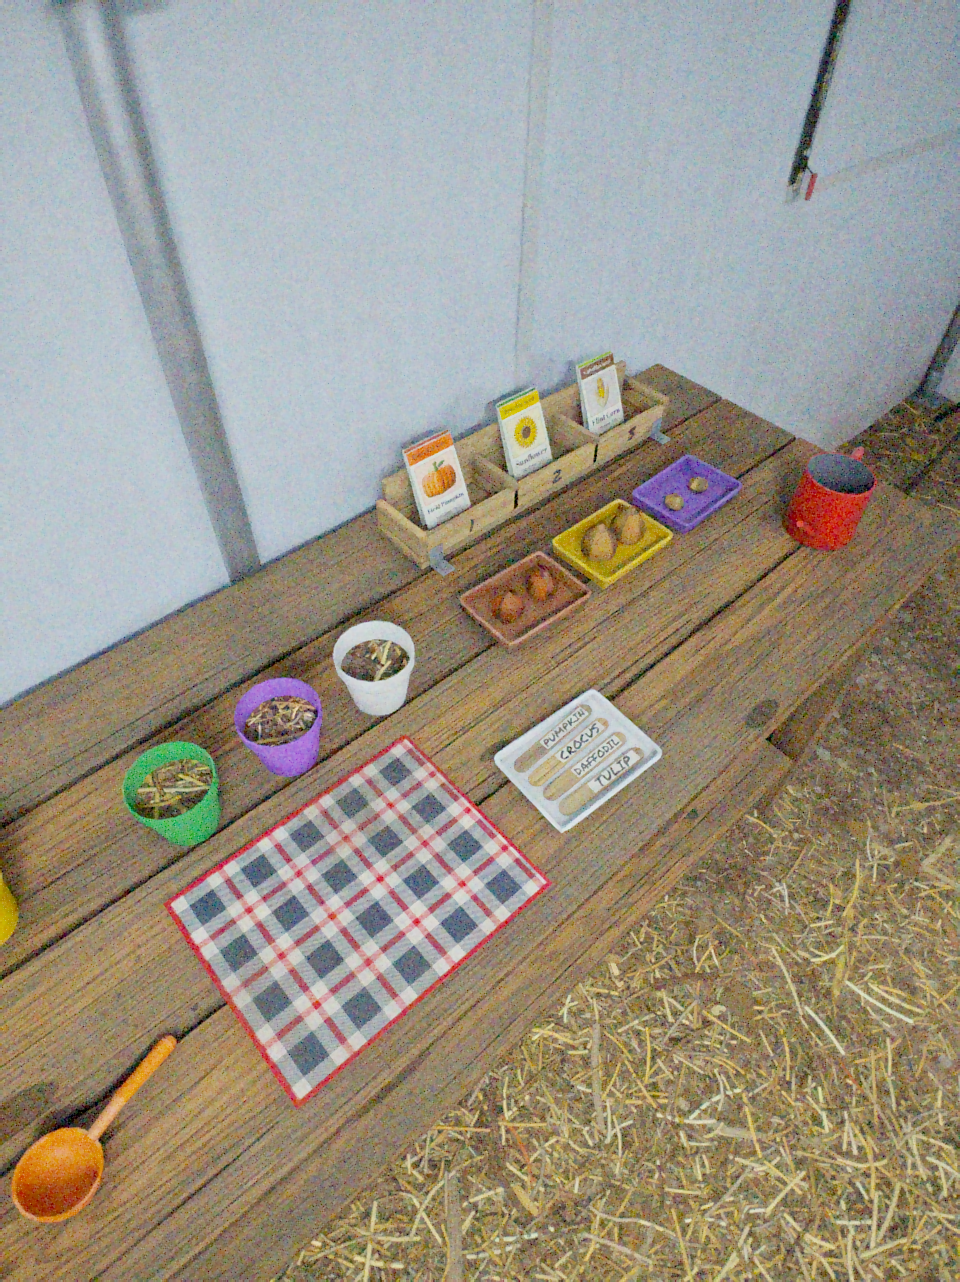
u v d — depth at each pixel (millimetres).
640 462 1223
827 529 1066
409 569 1054
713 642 978
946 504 2470
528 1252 1200
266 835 790
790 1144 1304
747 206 1421
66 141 653
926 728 1888
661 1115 1333
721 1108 1341
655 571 1060
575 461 1156
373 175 874
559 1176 1271
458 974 707
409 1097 1140
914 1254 1196
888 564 1080
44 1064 646
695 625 996
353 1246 1201
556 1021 1436
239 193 782
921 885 1619
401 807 814
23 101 614
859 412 2568
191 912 735
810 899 1598
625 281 1308
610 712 897
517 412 1128
